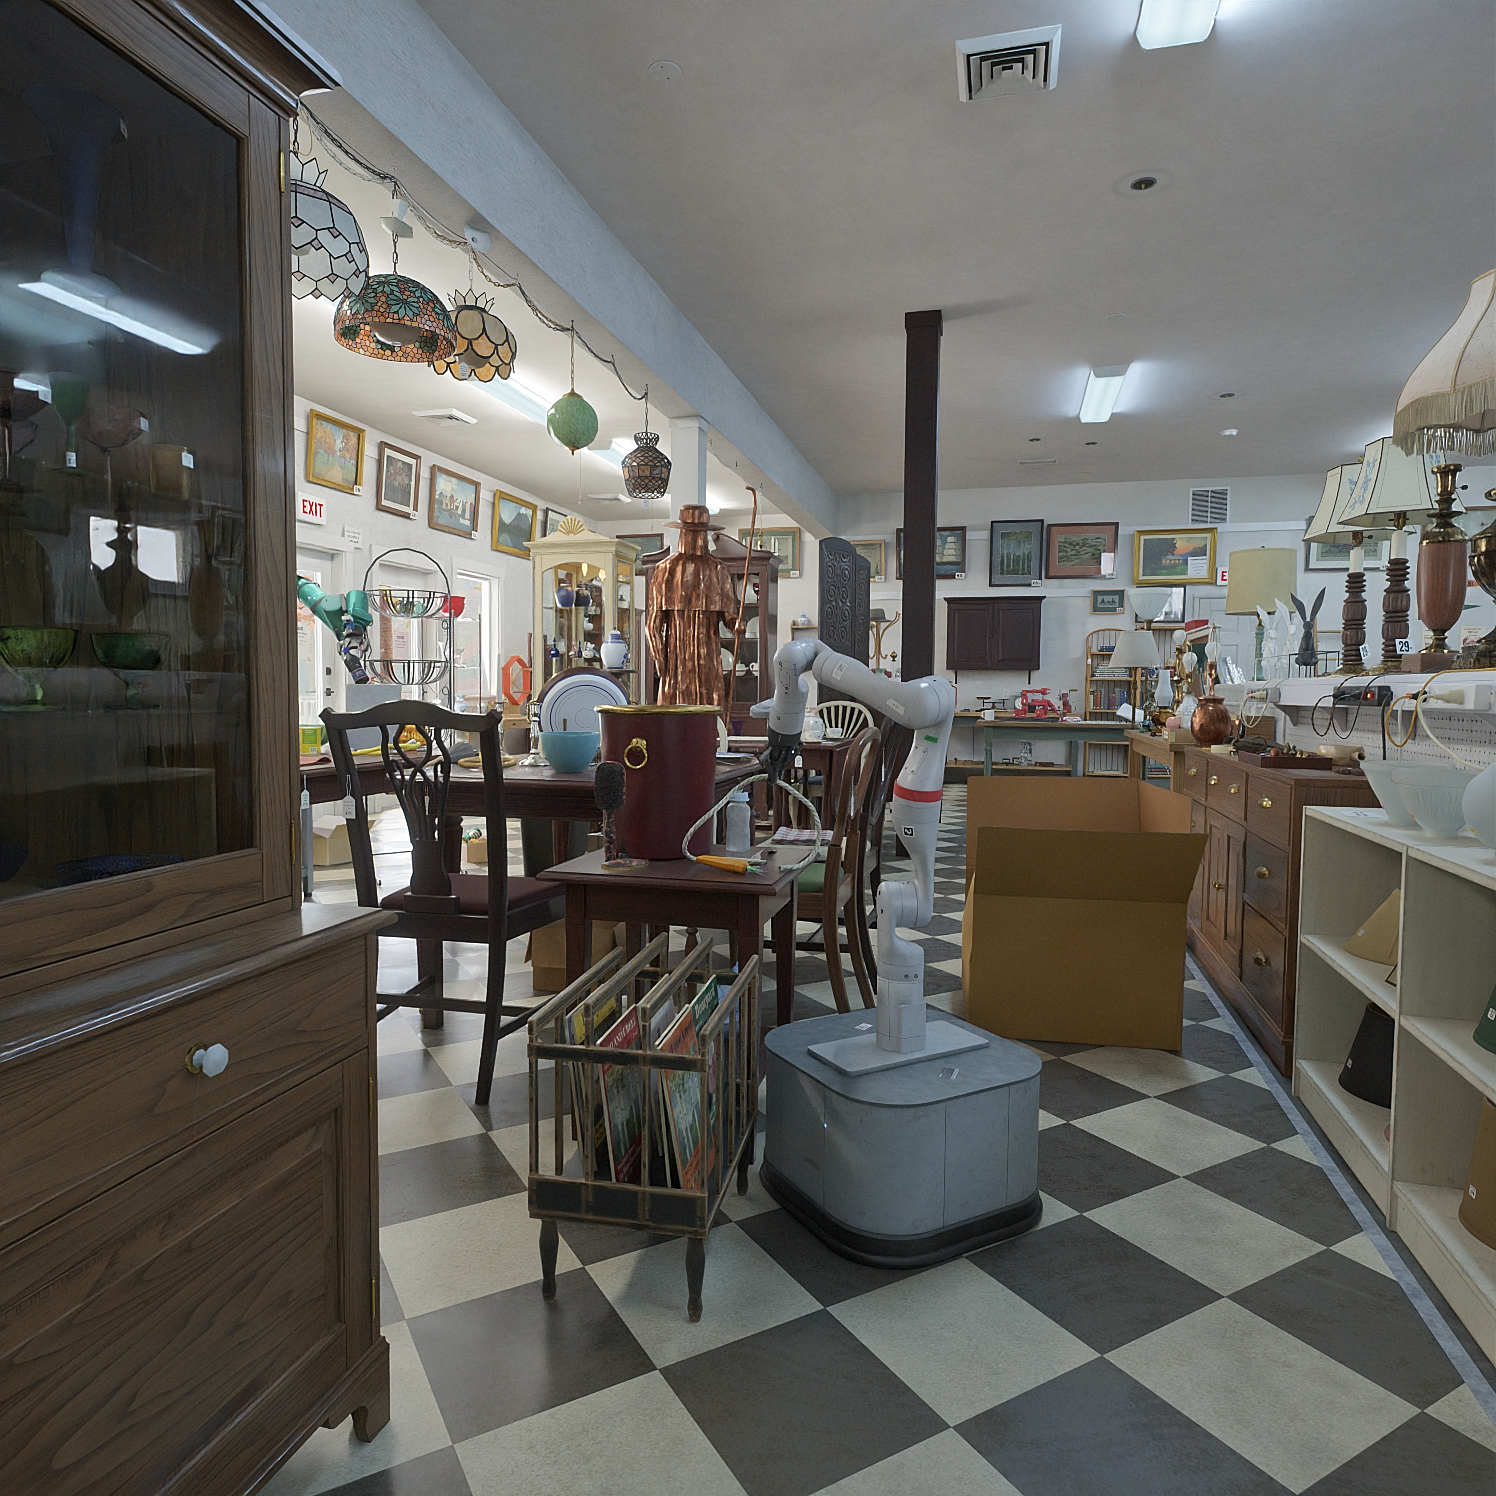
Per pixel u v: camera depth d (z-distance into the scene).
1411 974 1.860
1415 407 2.406
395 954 3.795
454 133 3.546
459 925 2.498
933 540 6.013
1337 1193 2.032
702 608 5.949
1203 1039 2.932
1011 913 2.887
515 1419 1.385
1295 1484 1.282
